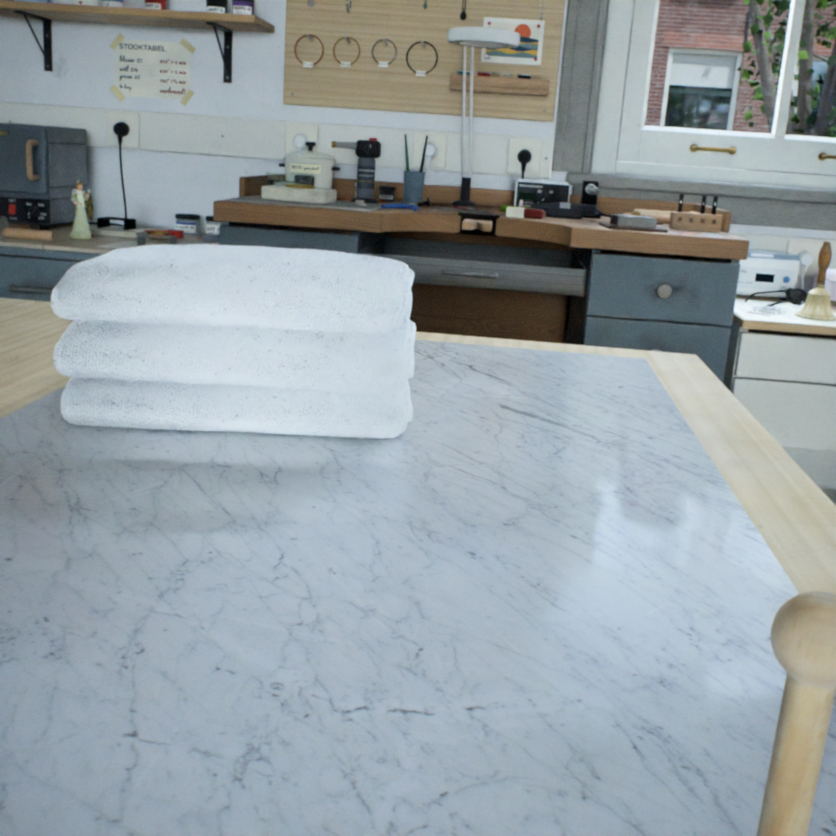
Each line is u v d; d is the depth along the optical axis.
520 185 2.437
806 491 0.552
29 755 0.272
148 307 0.560
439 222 2.171
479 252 2.296
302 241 2.115
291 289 0.573
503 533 0.456
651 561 0.435
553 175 2.603
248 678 0.319
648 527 0.476
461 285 1.922
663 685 0.332
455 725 0.300
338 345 0.577
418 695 0.315
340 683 0.319
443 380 0.755
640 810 0.267
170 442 0.557
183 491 0.482
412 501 0.490
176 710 0.298
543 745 0.293
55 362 0.561
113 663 0.322
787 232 2.584
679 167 2.683
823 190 2.515
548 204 2.324
